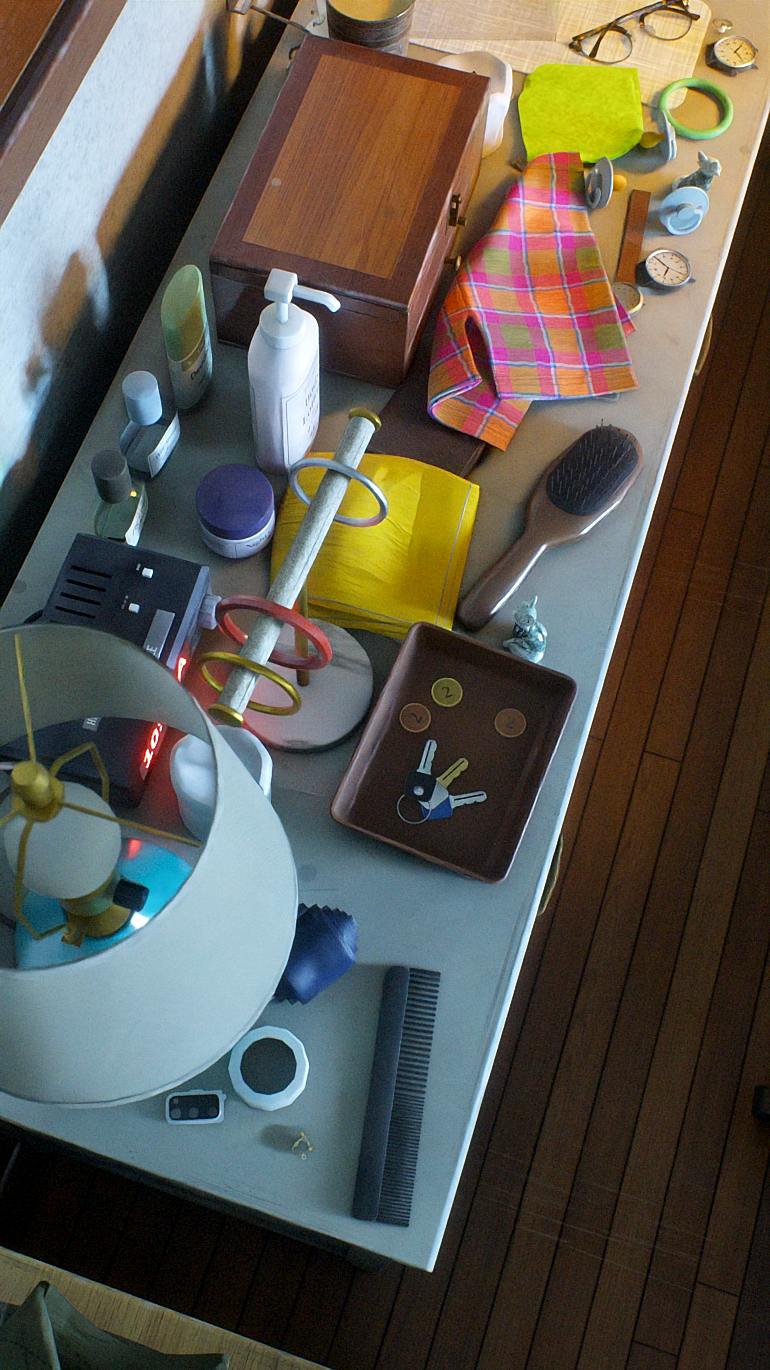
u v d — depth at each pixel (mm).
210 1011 767
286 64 1396
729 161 1358
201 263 1296
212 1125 994
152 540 1180
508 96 1301
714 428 2261
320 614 1150
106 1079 773
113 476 1082
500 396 1215
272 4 1456
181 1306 1734
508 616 1158
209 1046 800
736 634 2116
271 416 1125
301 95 1225
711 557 2167
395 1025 1021
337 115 1217
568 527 1172
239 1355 1027
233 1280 1747
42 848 716
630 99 1373
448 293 1269
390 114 1218
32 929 737
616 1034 1876
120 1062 756
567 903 1946
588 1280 1755
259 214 1172
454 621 1156
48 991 661
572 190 1315
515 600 1164
